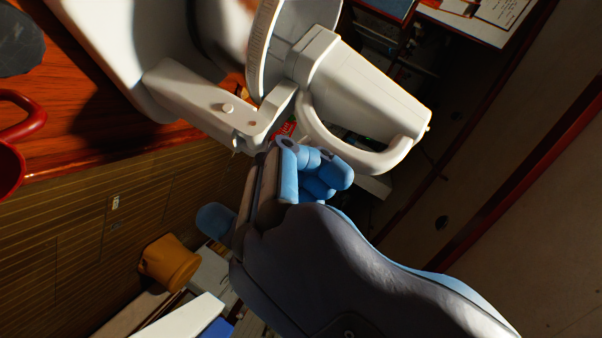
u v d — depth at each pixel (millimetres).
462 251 1507
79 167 298
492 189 1582
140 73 293
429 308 61
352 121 344
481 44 2198
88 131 315
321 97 333
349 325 61
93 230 1394
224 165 2527
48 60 241
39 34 162
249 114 288
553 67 1604
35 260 1167
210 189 2535
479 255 1377
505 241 1260
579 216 976
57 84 258
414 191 2757
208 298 431
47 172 269
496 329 62
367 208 4554
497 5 2094
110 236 1551
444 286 68
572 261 915
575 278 877
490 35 2169
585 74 1313
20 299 1208
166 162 1654
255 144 303
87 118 305
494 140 1862
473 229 1460
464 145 2318
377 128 331
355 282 63
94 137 326
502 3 2080
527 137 1517
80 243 1359
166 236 2155
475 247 1442
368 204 4680
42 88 249
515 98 1871
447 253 1567
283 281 68
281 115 325
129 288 2126
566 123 1205
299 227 67
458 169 2177
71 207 1187
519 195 1324
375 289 63
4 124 237
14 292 1158
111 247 1618
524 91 1799
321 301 63
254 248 71
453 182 2135
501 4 2084
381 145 7533
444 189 2223
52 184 1045
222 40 290
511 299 1060
